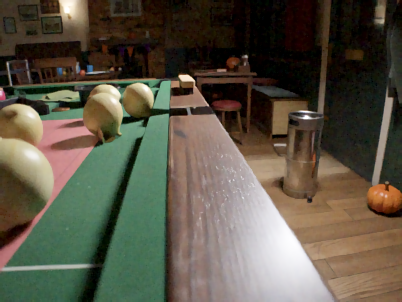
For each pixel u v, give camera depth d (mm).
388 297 1121
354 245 1472
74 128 692
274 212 259
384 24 1918
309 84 3187
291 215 1780
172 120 598
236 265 193
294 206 1885
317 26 2893
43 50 5708
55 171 437
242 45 5682
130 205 269
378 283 1201
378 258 1362
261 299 163
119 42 5462
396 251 1404
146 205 270
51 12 5533
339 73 2584
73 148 545
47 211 326
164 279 187
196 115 644
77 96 1147
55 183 396
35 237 276
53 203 345
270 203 274
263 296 166
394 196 1701
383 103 2009
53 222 304
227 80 3278
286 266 191
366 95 2215
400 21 1593
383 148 2013
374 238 1522
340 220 1711
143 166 362
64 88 1365
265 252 206
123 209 262
